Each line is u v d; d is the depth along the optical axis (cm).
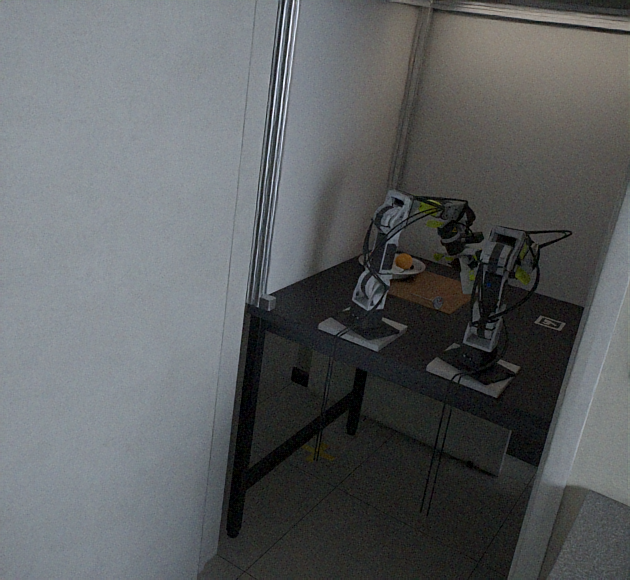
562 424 152.8
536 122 256.9
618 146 244.8
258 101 190.7
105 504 182.3
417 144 282.3
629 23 232.4
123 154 151.6
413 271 270.5
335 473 298.6
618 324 143.2
